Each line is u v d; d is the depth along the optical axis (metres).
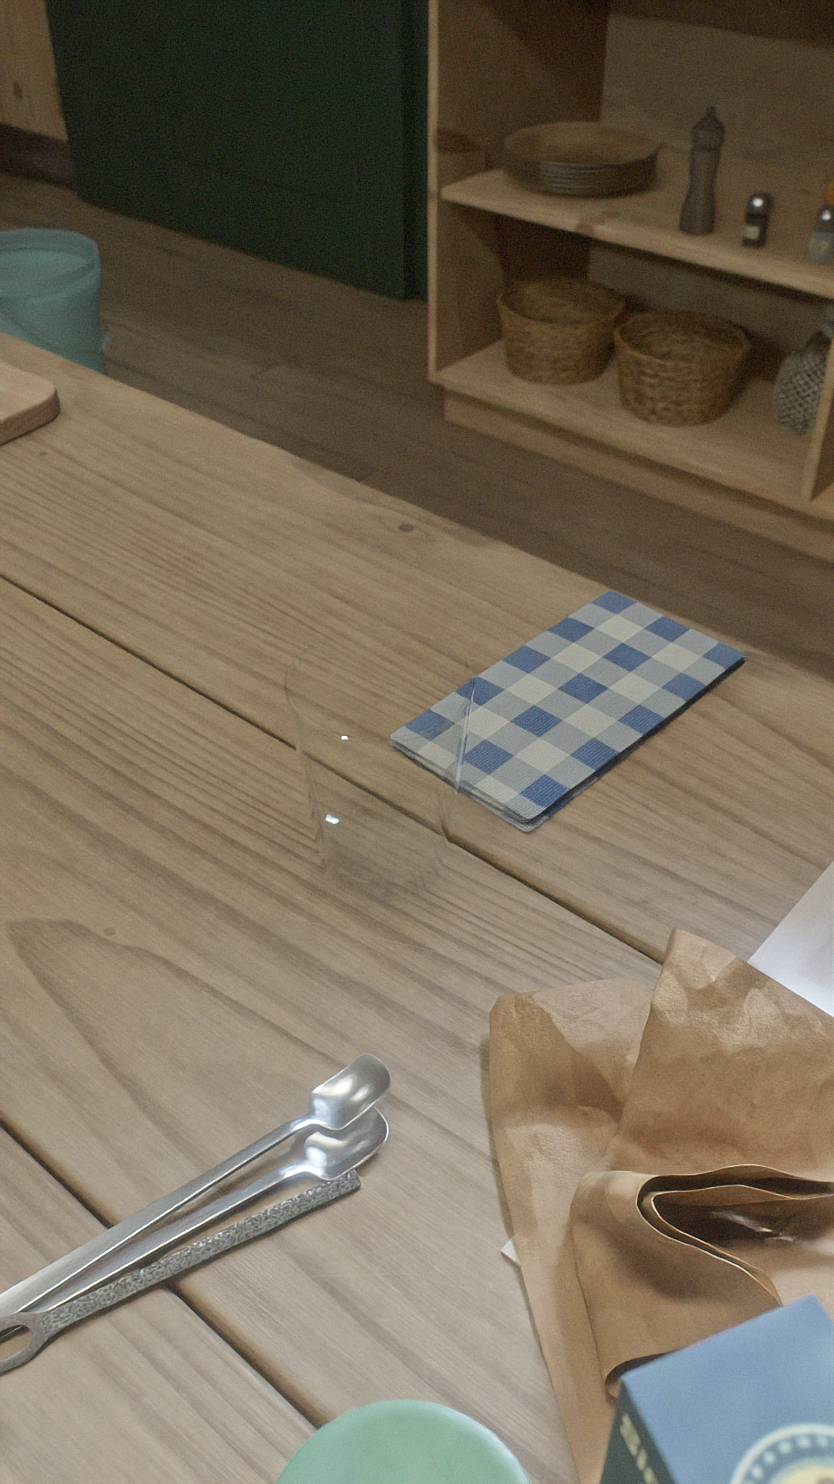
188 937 0.513
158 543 0.751
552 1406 0.371
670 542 2.197
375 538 0.753
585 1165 0.426
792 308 2.451
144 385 2.711
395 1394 0.374
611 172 2.169
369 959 0.503
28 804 0.575
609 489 2.344
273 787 0.583
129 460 0.832
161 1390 0.375
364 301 3.076
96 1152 0.437
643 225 2.083
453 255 2.352
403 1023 0.479
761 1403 0.189
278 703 0.631
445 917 0.520
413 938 0.511
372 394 2.669
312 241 3.148
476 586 0.712
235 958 0.504
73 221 3.561
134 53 3.232
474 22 2.141
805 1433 0.185
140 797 0.578
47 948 0.509
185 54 3.117
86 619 0.693
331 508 0.781
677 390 2.211
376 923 0.518
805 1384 0.191
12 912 0.524
